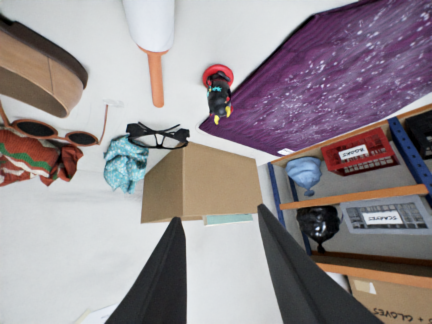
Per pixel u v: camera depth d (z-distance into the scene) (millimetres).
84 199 640
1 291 467
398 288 908
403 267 1089
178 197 441
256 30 222
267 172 1673
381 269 1072
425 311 835
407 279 868
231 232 1091
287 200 1771
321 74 283
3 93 212
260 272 1151
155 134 417
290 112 378
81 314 547
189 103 344
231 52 248
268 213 58
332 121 431
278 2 197
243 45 239
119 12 194
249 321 963
